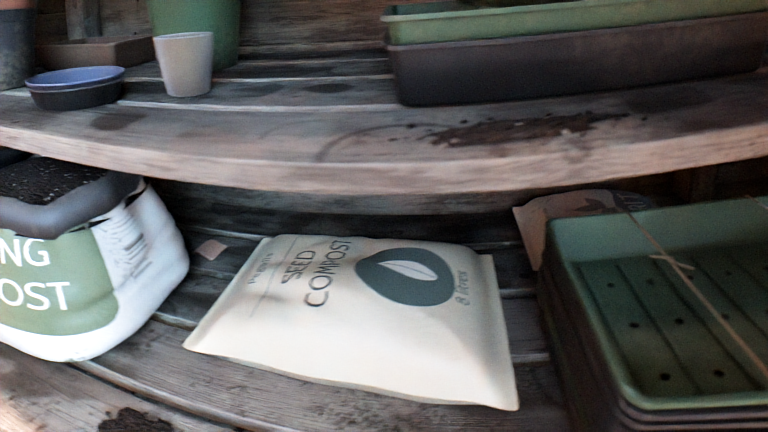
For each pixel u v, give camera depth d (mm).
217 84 476
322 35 737
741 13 212
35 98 362
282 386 323
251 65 603
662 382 172
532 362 305
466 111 280
